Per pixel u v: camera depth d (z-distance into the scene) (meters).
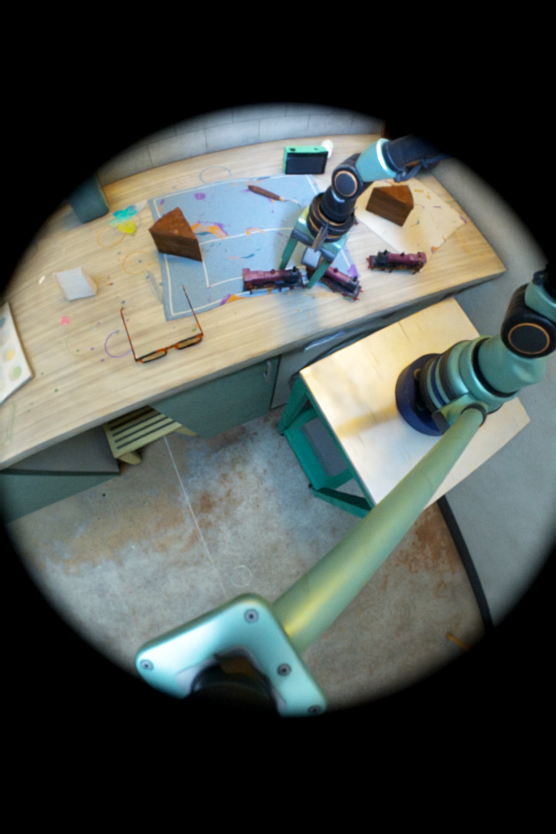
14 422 0.434
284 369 0.857
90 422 0.455
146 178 0.588
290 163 0.592
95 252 0.527
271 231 0.574
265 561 1.252
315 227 0.368
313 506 1.330
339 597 0.120
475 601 1.284
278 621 0.093
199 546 1.240
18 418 0.437
